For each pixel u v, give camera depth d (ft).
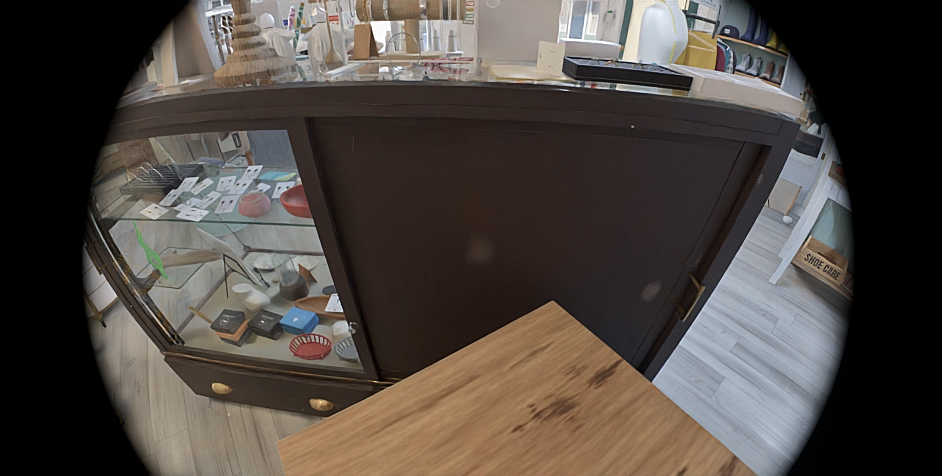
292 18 2.393
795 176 8.982
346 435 1.667
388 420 1.742
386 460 1.576
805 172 8.677
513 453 1.616
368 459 1.576
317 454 1.580
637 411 1.785
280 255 5.158
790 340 5.440
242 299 3.988
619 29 11.685
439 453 1.612
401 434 1.684
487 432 1.702
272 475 3.756
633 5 10.836
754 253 7.595
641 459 1.574
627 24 11.370
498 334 2.215
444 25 15.212
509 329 2.250
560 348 2.132
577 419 1.757
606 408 1.805
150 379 4.635
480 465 1.569
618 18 11.471
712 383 4.841
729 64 7.083
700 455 1.568
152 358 4.953
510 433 1.698
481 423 1.740
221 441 4.024
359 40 2.327
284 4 11.071
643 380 1.941
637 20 10.985
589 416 1.769
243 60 1.790
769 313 5.998
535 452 1.620
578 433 1.695
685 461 1.550
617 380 1.945
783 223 8.834
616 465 1.557
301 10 2.352
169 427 4.067
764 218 9.010
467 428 1.718
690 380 4.902
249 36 1.785
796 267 7.177
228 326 3.672
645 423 1.727
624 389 1.897
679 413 1.764
